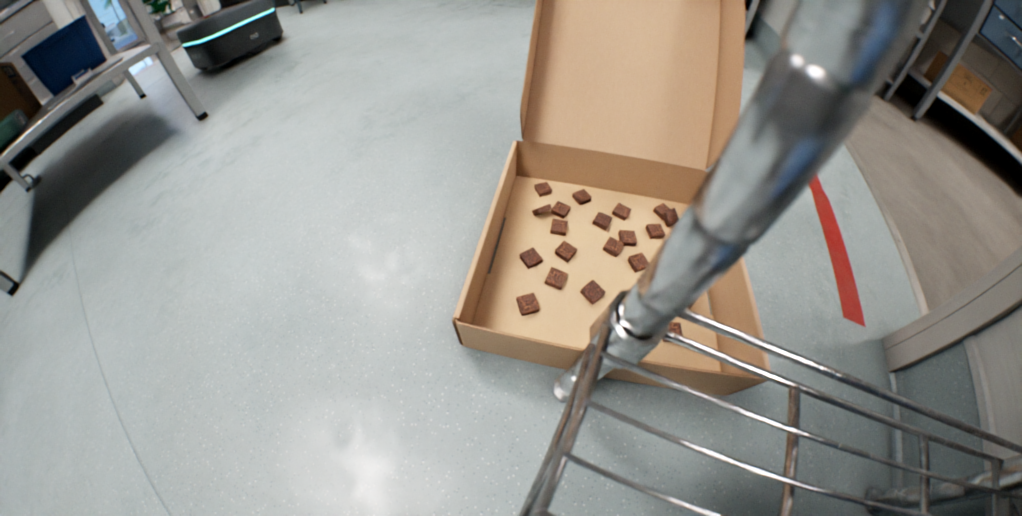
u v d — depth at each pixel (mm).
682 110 397
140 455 233
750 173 61
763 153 56
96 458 215
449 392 302
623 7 394
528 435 273
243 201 511
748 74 862
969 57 622
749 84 802
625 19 396
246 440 263
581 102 427
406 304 369
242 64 1151
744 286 285
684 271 92
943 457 124
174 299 376
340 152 588
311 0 2370
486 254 361
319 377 312
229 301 374
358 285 388
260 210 491
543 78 434
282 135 657
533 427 277
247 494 229
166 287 390
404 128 631
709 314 338
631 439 263
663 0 378
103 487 195
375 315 360
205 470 237
